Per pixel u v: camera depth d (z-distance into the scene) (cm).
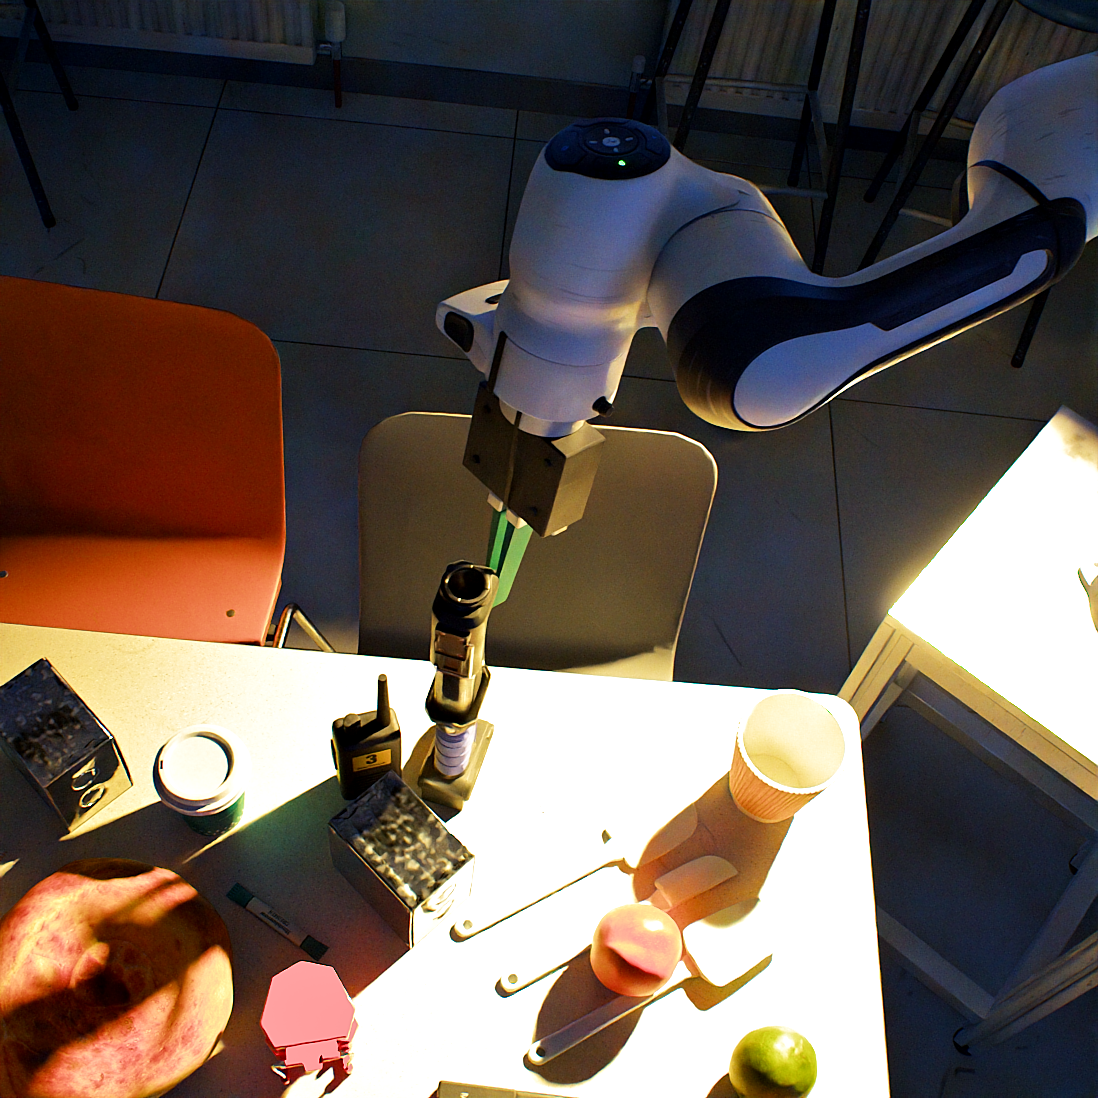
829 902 120.9
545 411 82.9
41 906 108.8
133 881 111.4
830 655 222.0
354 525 227.8
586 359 80.3
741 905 118.3
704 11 259.8
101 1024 106.6
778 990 115.9
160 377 152.1
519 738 127.3
